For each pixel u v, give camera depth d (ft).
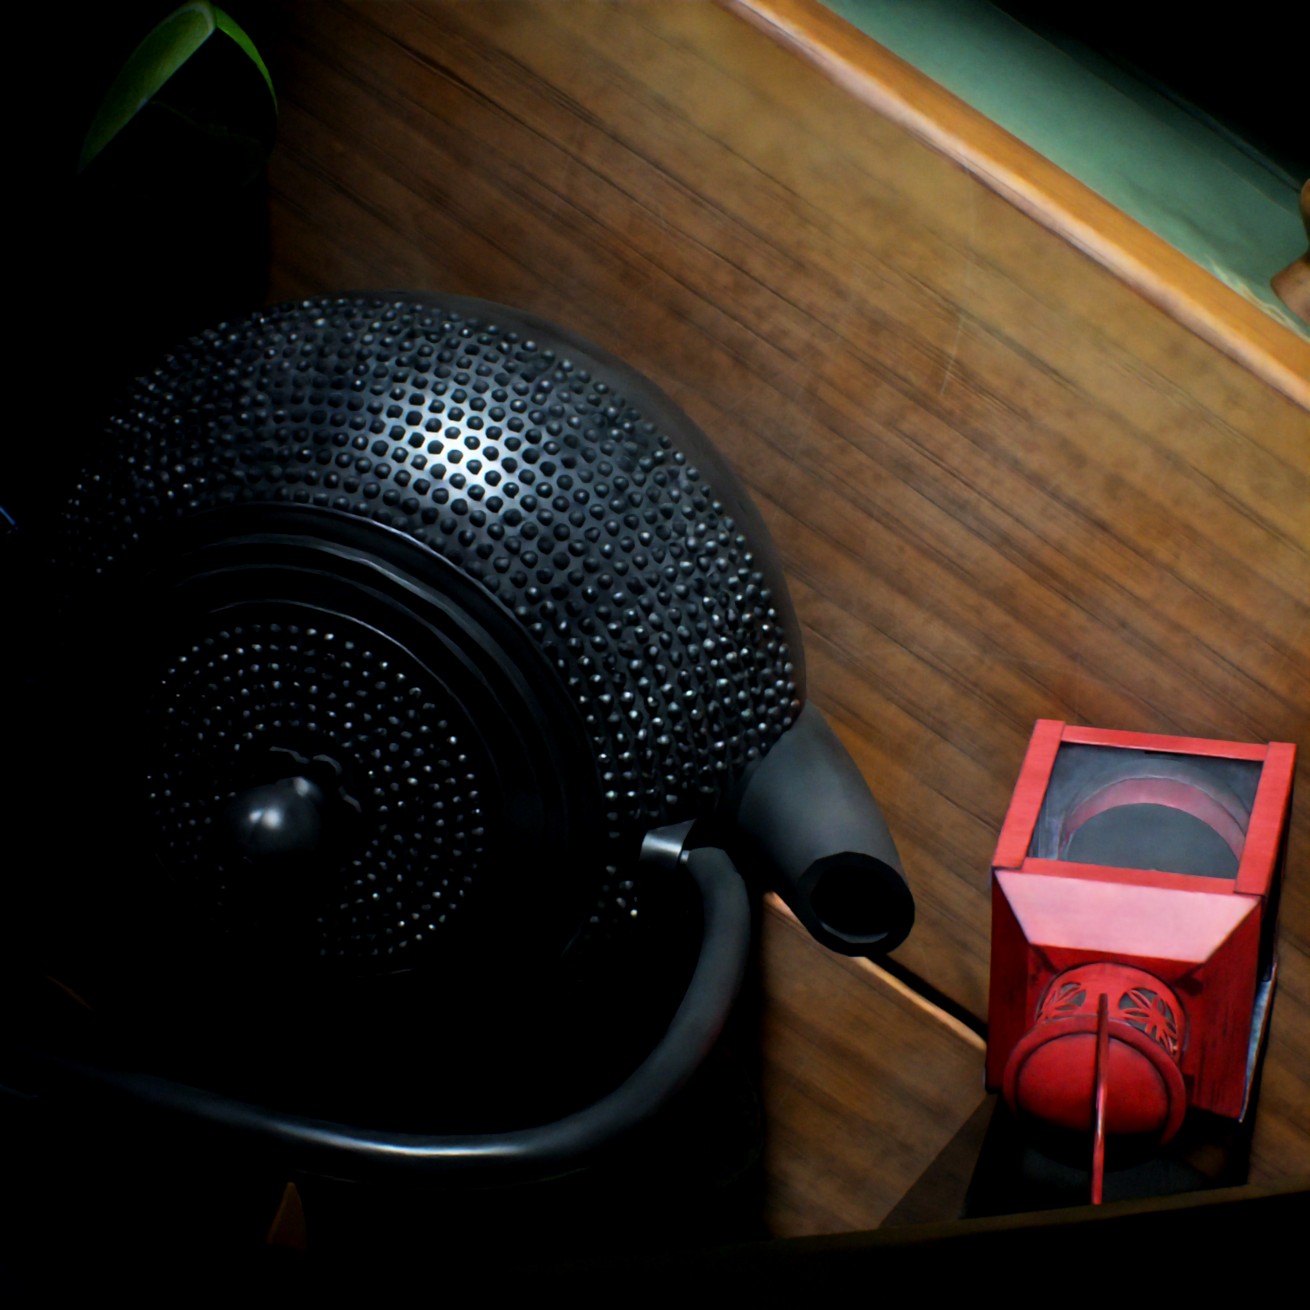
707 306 1.665
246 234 1.750
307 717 1.475
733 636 1.489
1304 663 1.639
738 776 1.508
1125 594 1.659
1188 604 1.648
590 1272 0.387
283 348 1.491
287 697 1.474
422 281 1.723
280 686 1.471
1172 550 1.635
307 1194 2.131
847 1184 1.943
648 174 1.638
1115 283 1.570
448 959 1.526
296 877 1.442
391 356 1.475
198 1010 2.078
